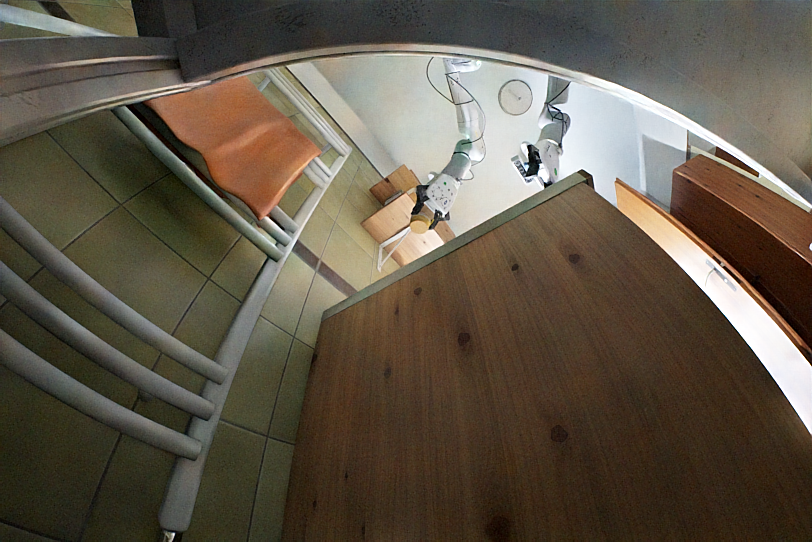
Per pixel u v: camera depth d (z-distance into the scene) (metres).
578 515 0.113
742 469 0.056
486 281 0.324
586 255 0.246
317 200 0.577
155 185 0.304
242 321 0.289
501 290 0.300
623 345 0.169
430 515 0.175
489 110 1.726
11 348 0.060
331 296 0.619
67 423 0.109
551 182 0.573
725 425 0.079
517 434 0.186
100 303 0.138
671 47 0.108
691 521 0.061
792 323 0.476
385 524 0.188
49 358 0.115
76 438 0.110
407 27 0.115
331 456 0.287
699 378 0.109
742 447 0.063
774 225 0.534
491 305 0.296
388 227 0.943
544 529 0.119
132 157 0.270
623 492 0.104
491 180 2.162
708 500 0.062
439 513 0.173
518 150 1.947
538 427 0.178
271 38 0.112
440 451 0.217
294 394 0.400
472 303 0.317
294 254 0.568
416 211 0.696
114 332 0.194
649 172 1.786
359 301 0.492
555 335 0.221
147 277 0.258
